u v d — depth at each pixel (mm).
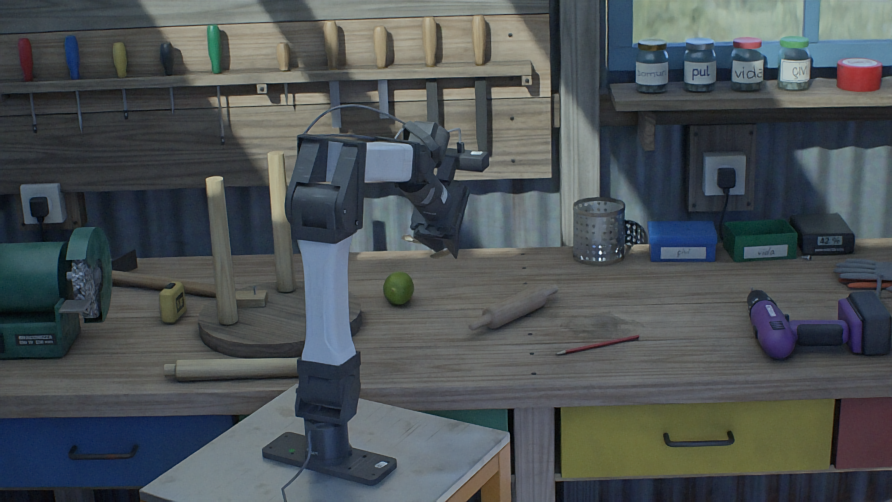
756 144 2910
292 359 2302
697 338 2410
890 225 2978
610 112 2825
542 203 2957
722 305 2545
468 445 2026
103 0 2723
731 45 2779
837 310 2505
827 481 3188
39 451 2355
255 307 2526
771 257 2754
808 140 2906
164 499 1904
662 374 2275
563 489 3105
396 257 2840
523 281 2689
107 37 2749
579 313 2532
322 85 2783
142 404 2276
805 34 2775
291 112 2803
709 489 3208
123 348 2443
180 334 2496
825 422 2325
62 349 2402
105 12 2731
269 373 2295
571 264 2770
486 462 2004
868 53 2781
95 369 2360
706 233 2753
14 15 2733
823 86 2733
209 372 2291
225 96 2792
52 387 2296
